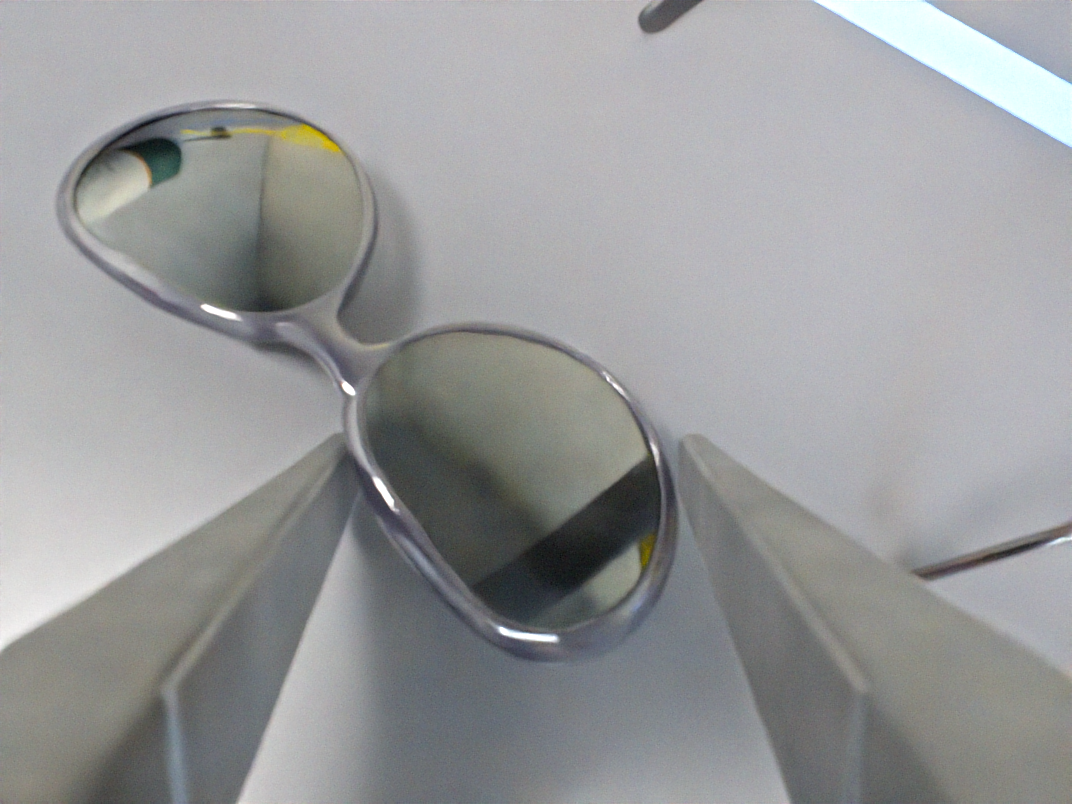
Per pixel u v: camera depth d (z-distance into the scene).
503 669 0.171
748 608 0.120
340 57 0.211
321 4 0.215
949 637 0.089
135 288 0.159
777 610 0.106
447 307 0.194
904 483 0.193
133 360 0.182
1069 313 0.212
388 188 0.201
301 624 0.127
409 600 0.173
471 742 0.166
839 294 0.206
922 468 0.195
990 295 0.211
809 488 0.190
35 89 0.199
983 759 0.069
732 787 0.169
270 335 0.158
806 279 0.207
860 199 0.215
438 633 0.172
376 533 0.177
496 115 0.211
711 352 0.198
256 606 0.105
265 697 0.110
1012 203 0.220
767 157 0.216
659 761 0.169
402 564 0.175
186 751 0.084
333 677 0.167
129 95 0.201
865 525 0.189
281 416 0.182
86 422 0.177
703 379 0.195
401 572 0.175
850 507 0.190
